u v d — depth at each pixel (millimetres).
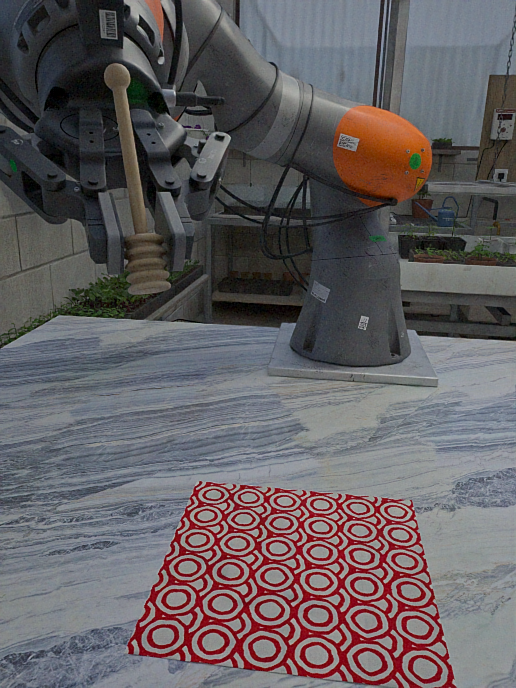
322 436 815
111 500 653
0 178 301
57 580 529
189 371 1050
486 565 561
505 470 735
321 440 803
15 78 384
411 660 451
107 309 2148
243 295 4299
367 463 745
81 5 320
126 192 2920
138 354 1134
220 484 688
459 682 434
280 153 914
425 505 657
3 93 424
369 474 719
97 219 263
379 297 1039
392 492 681
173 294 2730
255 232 4808
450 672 441
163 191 284
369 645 464
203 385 987
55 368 1050
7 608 495
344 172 933
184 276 2979
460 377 1050
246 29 4442
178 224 265
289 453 766
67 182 279
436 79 4336
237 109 852
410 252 2365
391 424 857
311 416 877
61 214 281
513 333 2027
